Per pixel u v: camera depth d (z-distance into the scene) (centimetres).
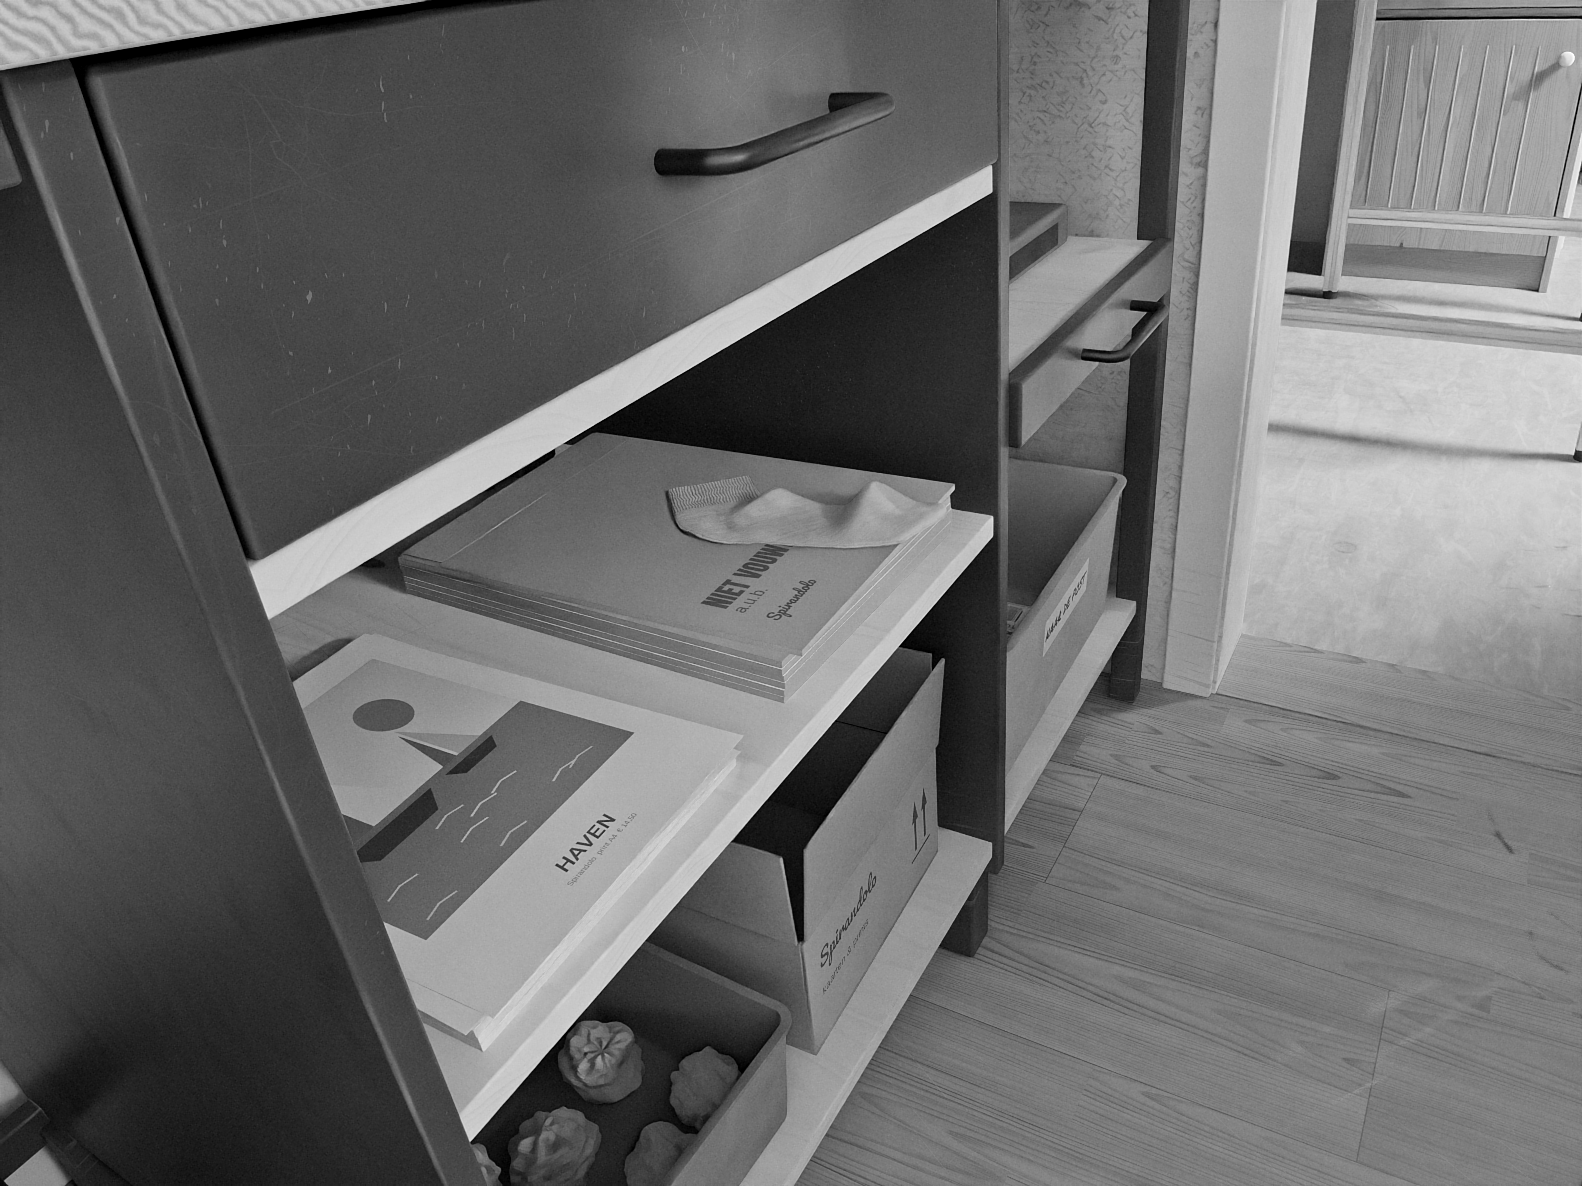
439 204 35.6
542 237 39.8
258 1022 47.1
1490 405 212.1
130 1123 72.7
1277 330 131.6
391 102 33.3
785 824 107.6
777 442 94.0
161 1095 63.7
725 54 46.6
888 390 86.3
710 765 61.6
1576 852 115.2
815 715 67.2
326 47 31.1
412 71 33.7
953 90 65.6
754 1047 80.1
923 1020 105.6
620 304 44.1
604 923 54.4
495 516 86.1
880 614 76.1
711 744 63.2
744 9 47.1
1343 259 285.7
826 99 54.0
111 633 35.4
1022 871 120.8
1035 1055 101.2
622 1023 84.4
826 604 71.1
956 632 94.1
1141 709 142.6
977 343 80.7
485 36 35.8
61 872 51.8
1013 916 115.5
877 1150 94.7
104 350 27.6
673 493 86.4
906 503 80.7
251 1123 56.0
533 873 55.6
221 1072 54.2
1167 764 133.3
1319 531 176.9
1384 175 270.2
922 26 60.9
